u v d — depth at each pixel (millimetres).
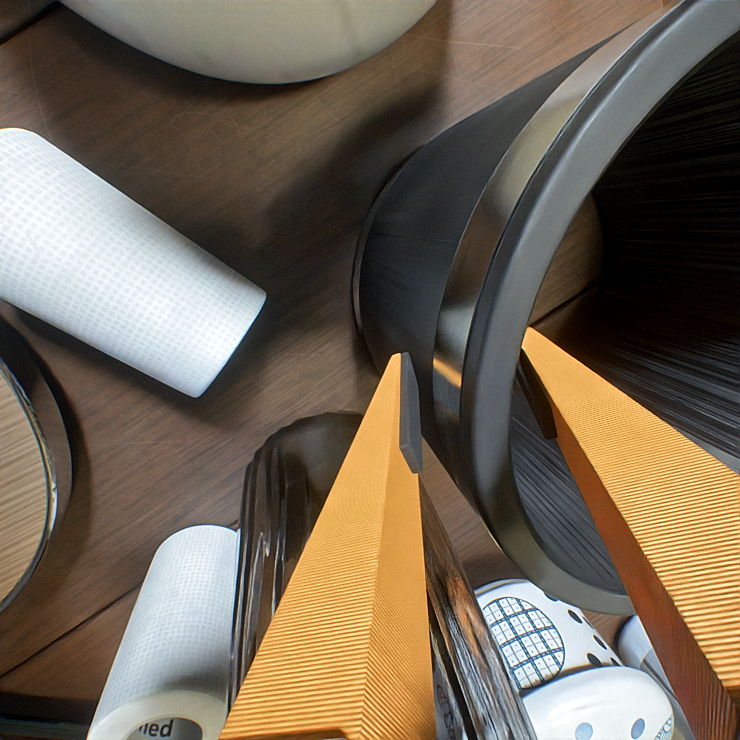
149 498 176
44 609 182
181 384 123
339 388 179
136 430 164
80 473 164
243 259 151
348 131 145
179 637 135
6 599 149
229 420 172
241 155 139
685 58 51
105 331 110
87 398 155
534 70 153
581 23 151
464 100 150
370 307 130
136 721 120
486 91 151
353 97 141
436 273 77
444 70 145
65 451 144
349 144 146
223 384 166
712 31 51
